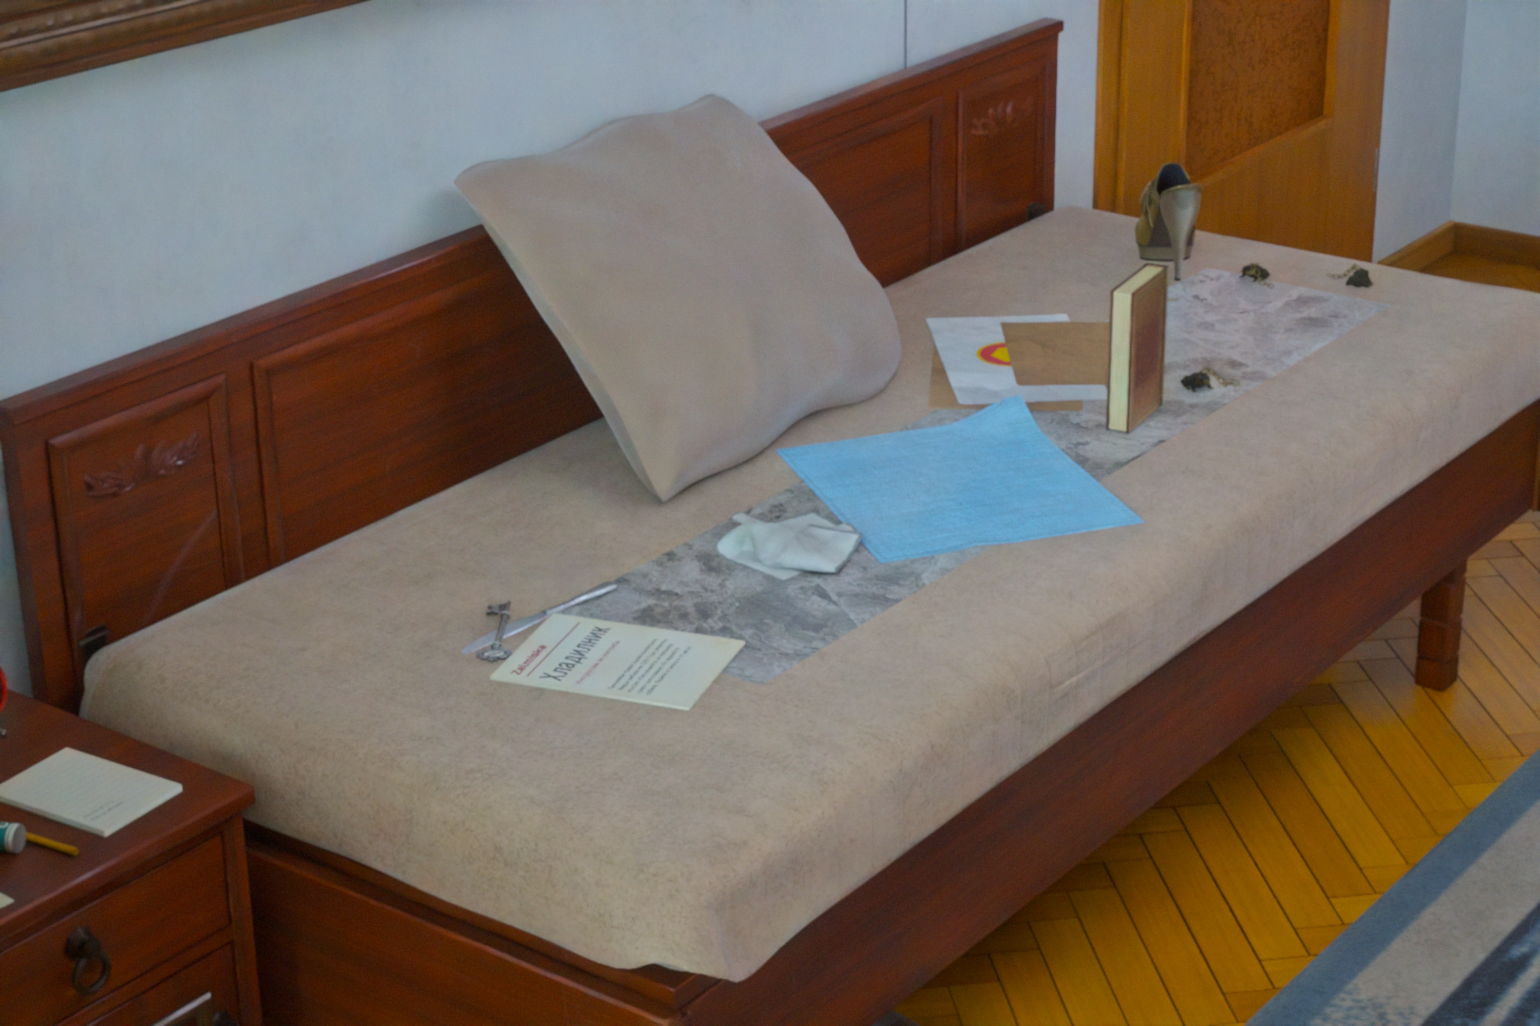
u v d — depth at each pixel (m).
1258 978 3.253
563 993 2.565
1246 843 3.534
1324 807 3.615
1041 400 3.498
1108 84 4.439
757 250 3.366
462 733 2.717
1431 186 5.551
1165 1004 3.207
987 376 3.579
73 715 2.787
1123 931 3.350
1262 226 4.943
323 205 3.147
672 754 2.674
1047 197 4.294
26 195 2.815
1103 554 3.079
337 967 2.755
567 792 2.609
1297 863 3.488
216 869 2.653
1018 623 2.926
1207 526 3.161
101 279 2.916
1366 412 3.463
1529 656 4.002
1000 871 2.955
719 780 2.624
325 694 2.797
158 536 2.992
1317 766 3.714
